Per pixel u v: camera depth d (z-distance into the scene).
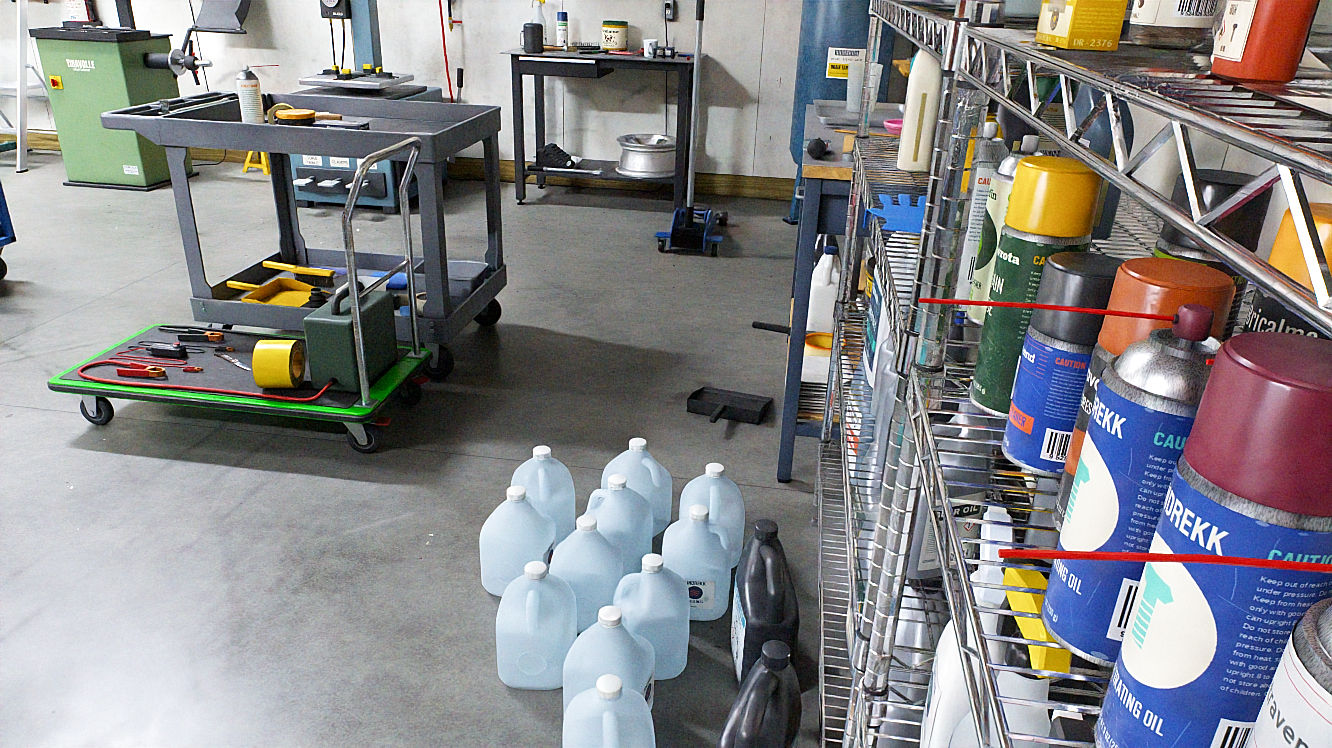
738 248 4.716
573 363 3.288
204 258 4.262
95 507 2.342
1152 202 0.305
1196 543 0.353
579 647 1.645
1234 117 0.266
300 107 3.414
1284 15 0.344
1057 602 0.484
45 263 4.117
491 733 1.701
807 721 1.755
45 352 3.220
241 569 2.127
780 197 5.733
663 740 1.700
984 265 0.910
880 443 1.404
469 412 2.904
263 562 2.154
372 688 1.796
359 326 2.458
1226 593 0.347
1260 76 0.354
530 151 5.857
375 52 5.450
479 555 2.209
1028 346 0.639
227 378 2.680
